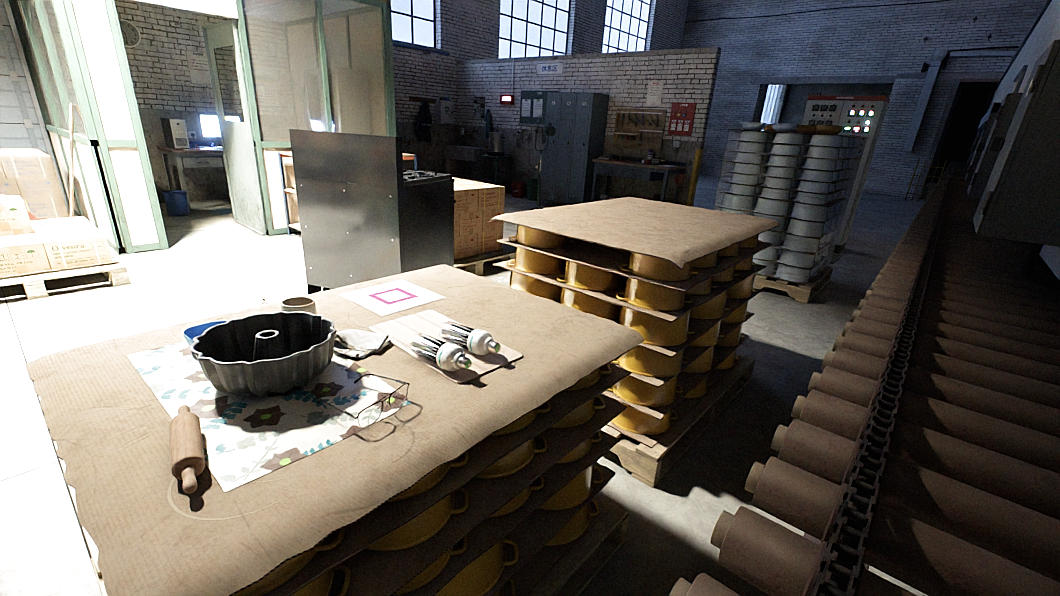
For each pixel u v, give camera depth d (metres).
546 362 1.134
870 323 0.912
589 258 1.935
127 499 0.674
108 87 3.868
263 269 4.064
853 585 0.348
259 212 5.122
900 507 0.497
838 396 0.691
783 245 4.157
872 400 0.663
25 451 1.834
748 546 0.409
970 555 0.401
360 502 0.707
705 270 1.864
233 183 5.494
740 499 1.811
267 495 0.695
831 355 0.795
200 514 0.656
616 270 1.792
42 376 0.972
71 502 1.623
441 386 1.005
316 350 0.938
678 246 1.706
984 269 1.378
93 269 3.410
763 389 2.614
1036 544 0.434
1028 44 6.009
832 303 4.079
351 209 2.881
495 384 1.025
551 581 1.285
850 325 0.935
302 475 0.737
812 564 0.386
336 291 1.502
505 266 2.173
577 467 1.316
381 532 0.788
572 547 1.393
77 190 5.059
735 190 4.279
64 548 1.451
